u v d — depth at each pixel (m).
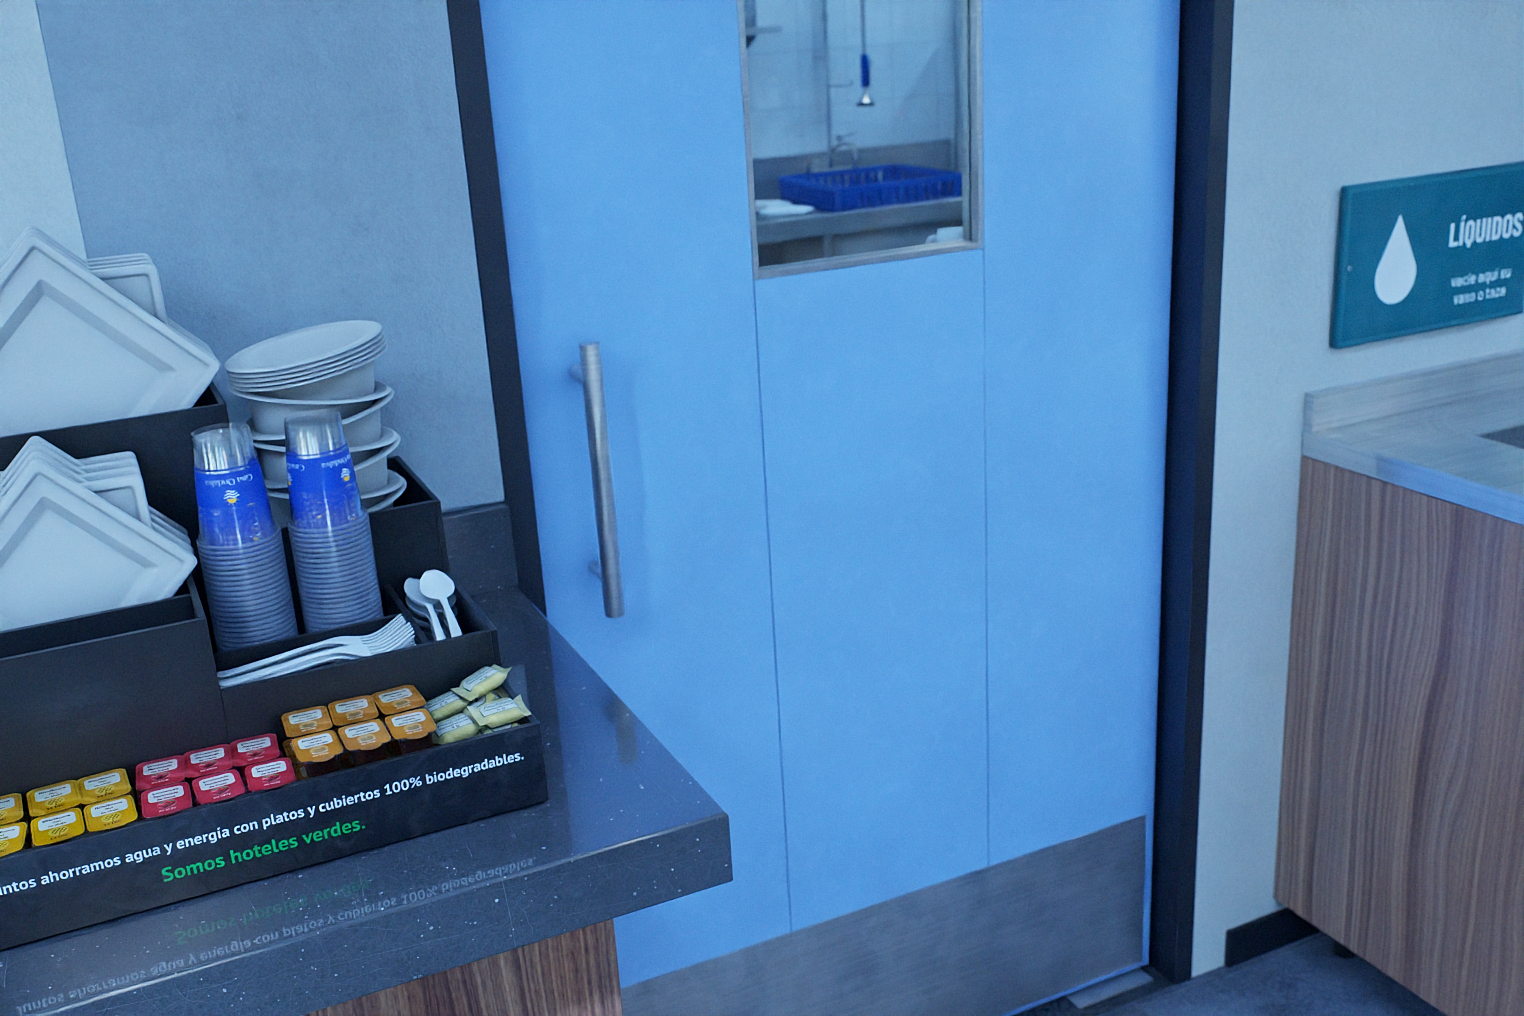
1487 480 1.985
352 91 1.536
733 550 1.946
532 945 1.290
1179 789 2.355
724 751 2.025
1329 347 2.231
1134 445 2.191
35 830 1.118
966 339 2.014
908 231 5.235
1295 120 2.086
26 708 1.163
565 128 1.701
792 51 5.530
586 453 1.820
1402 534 2.113
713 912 2.090
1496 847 2.066
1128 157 2.048
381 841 1.204
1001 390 2.061
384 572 1.433
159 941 1.100
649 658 1.935
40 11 1.398
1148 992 2.453
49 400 1.339
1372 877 2.294
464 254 1.631
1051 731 2.273
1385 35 2.115
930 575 2.095
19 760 1.171
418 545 1.441
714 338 1.852
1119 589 2.255
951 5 5.760
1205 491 2.196
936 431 2.033
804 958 2.182
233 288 1.537
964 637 2.151
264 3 1.478
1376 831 2.268
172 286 1.512
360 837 1.195
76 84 1.427
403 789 1.200
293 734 1.215
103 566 1.261
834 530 2.005
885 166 5.655
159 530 1.289
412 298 1.619
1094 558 2.217
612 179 1.741
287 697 1.251
